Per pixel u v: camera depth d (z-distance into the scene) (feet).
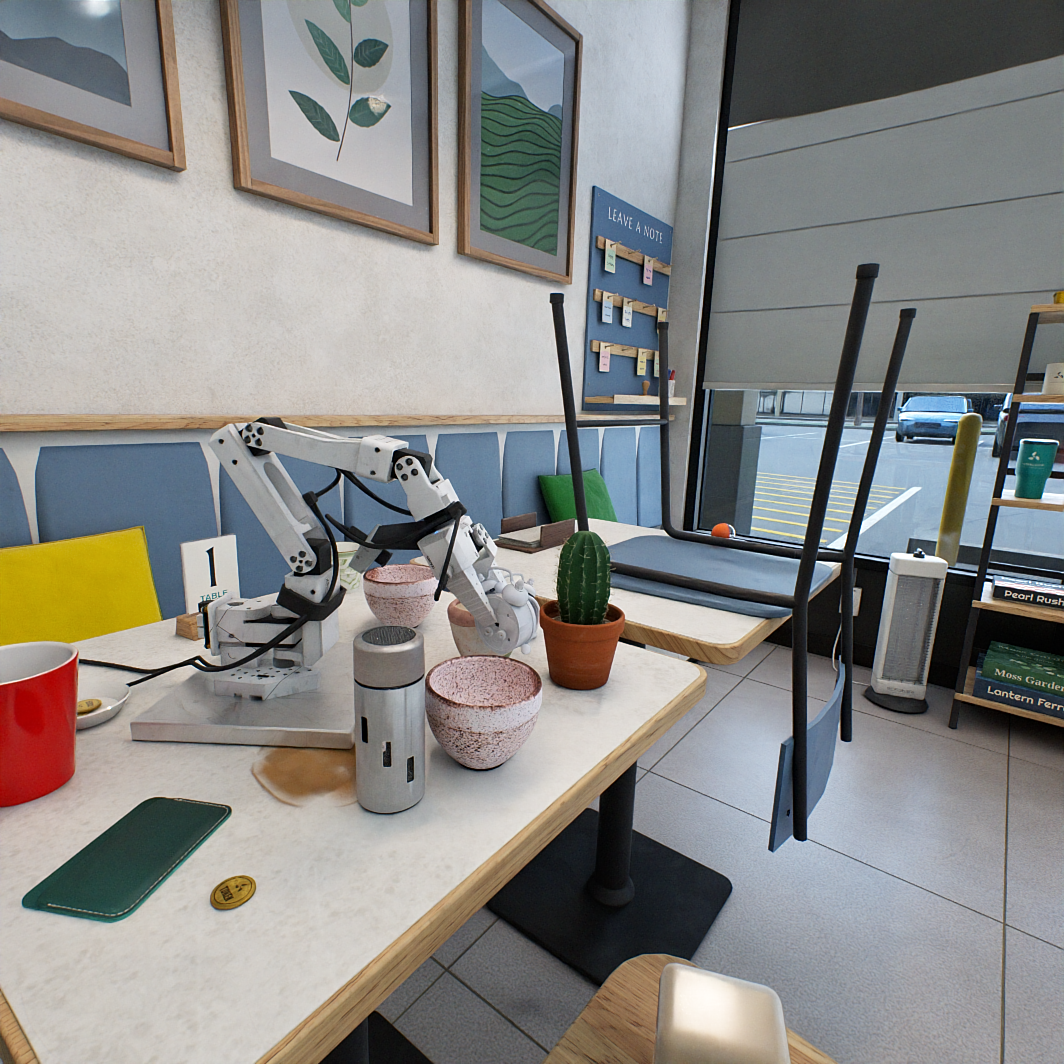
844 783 5.781
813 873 4.661
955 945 4.098
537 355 6.925
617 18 7.133
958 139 6.950
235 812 1.449
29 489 3.348
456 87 5.455
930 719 7.036
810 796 3.162
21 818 1.415
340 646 2.255
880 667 7.310
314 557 1.837
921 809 5.454
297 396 4.703
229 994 1.019
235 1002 1.007
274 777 1.578
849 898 4.441
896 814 5.373
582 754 1.724
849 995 3.721
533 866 4.556
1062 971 3.951
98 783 1.542
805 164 7.880
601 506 7.184
